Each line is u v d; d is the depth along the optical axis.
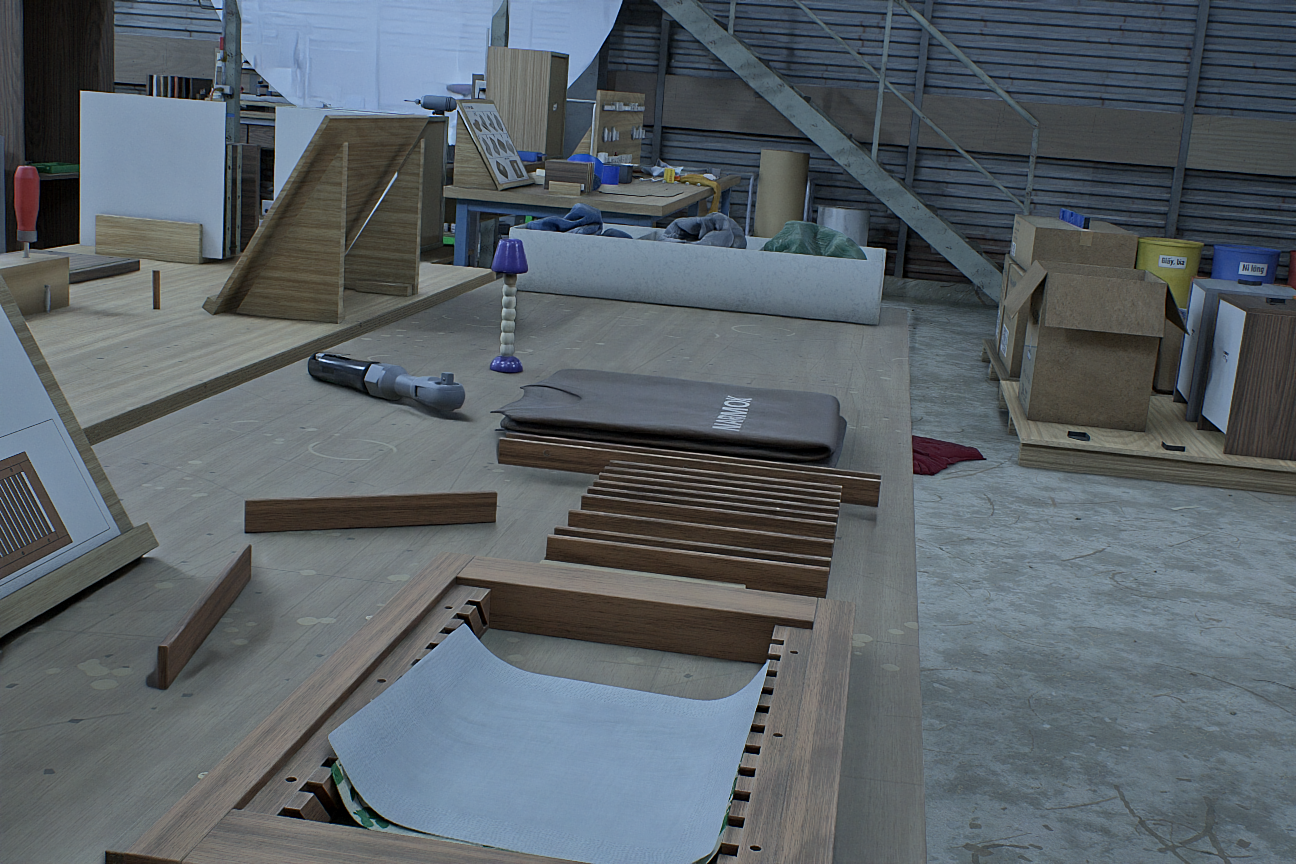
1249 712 3.111
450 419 1.637
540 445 1.403
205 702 0.867
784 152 9.188
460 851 0.652
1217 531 4.527
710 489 1.282
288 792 0.706
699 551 1.114
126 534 1.073
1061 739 2.900
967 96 9.513
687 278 2.642
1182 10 9.215
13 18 6.459
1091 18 9.309
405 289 2.523
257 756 0.727
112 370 1.755
